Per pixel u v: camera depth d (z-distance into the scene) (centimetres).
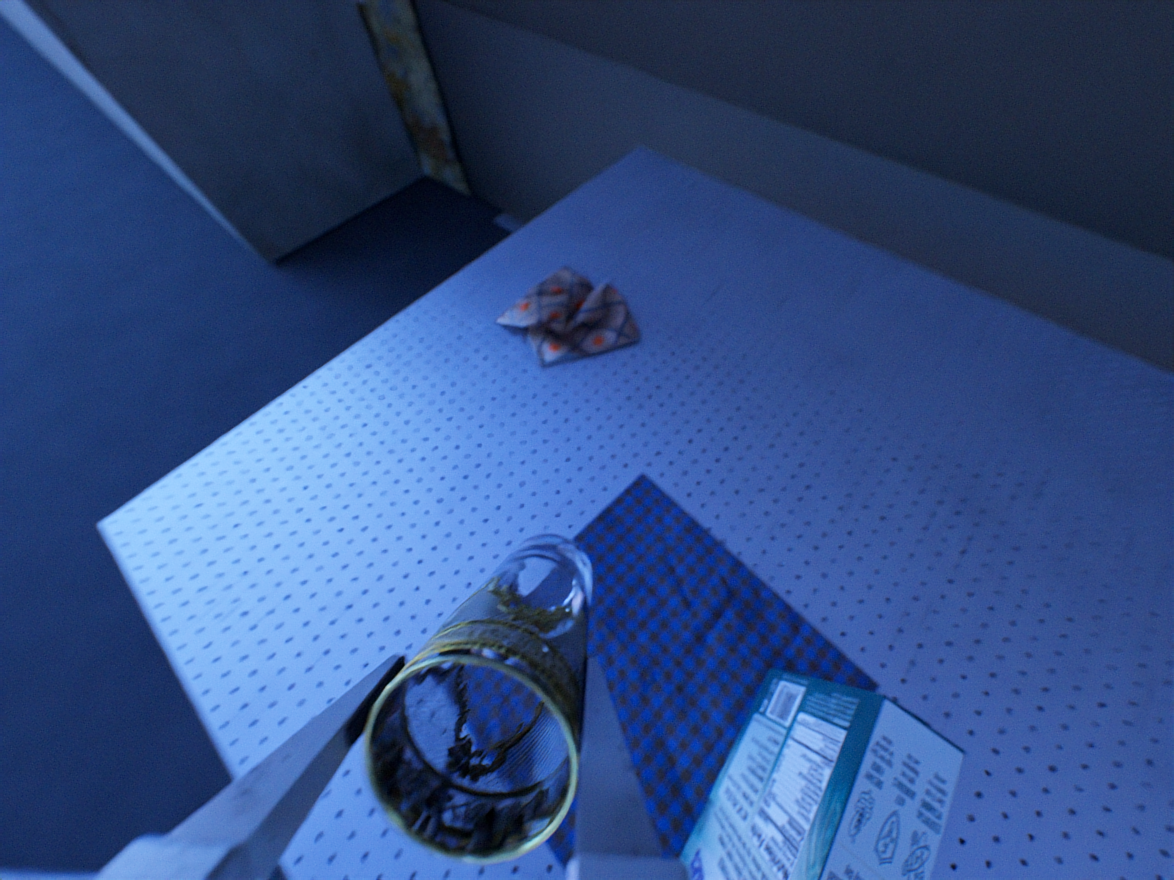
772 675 43.2
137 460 149.6
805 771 29.2
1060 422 57.6
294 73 163.3
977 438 56.9
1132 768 39.9
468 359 66.7
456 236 203.3
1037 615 46.4
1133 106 63.2
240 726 44.1
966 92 73.9
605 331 66.5
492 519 53.9
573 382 63.9
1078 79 64.9
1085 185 71.9
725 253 76.5
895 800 24.3
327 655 47.0
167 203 225.5
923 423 58.3
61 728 111.1
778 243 77.3
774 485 54.8
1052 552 49.5
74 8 120.1
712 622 47.1
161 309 186.4
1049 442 56.3
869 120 85.8
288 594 50.4
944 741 25.5
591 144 140.4
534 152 162.7
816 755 29.1
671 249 77.5
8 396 165.8
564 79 129.9
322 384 65.4
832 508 53.0
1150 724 41.4
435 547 53.2
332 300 185.2
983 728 41.7
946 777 24.7
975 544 50.3
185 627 49.0
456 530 53.4
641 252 77.4
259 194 178.1
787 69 89.3
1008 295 90.1
